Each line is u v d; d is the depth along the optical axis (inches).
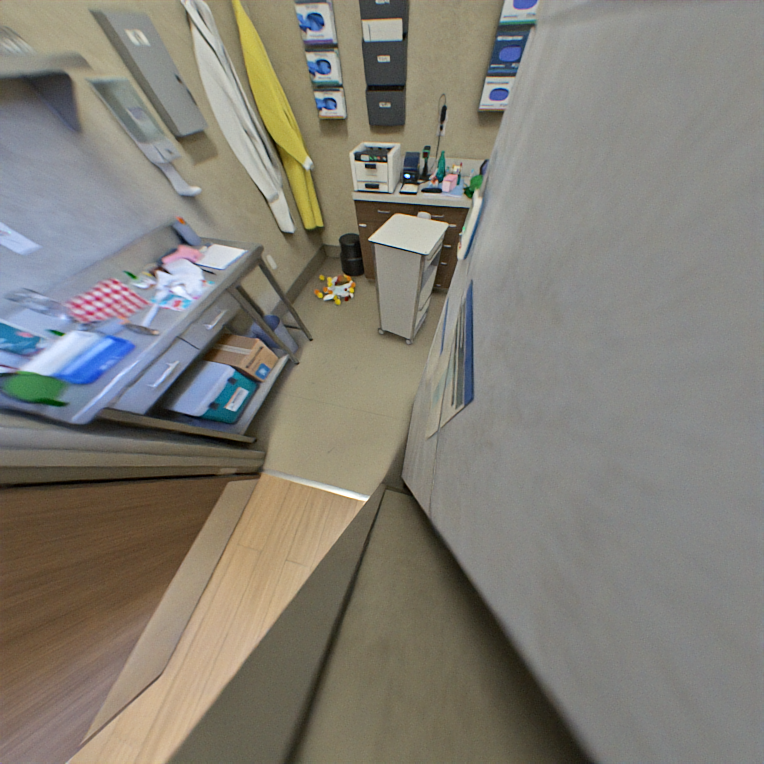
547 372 3.46
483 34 43.91
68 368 25.58
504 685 5.63
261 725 3.40
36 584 19.58
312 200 74.70
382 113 55.69
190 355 34.58
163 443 29.29
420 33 45.37
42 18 25.36
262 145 53.74
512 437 4.15
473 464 5.91
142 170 36.01
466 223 12.93
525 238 5.36
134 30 31.00
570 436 2.75
